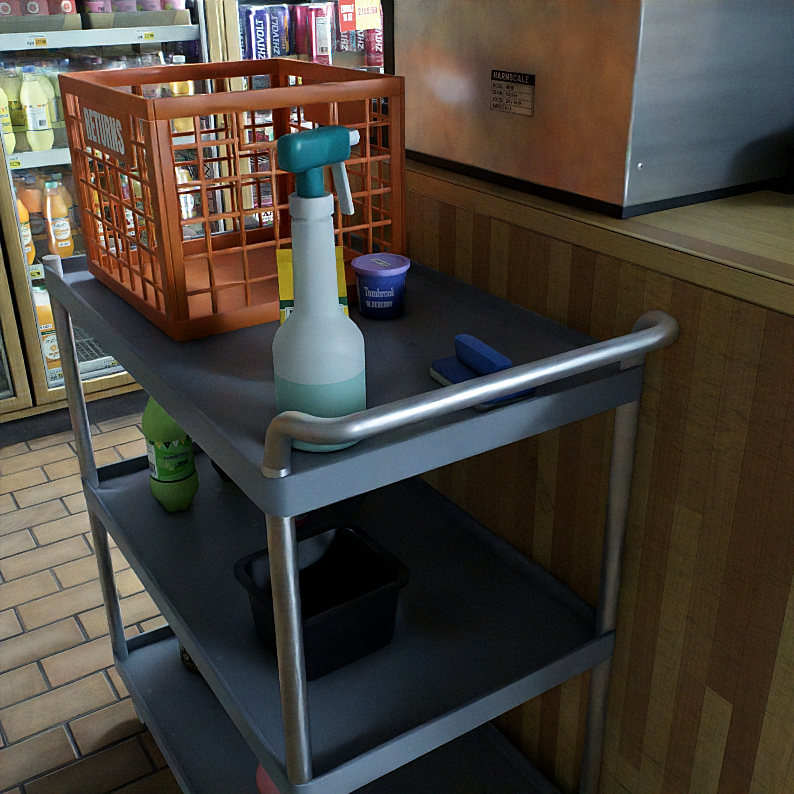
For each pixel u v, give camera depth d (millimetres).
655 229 1016
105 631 1941
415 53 1294
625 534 1072
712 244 960
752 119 1102
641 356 972
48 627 1955
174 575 1275
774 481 913
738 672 1016
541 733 1387
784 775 996
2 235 2474
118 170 1117
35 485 2489
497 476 1321
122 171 1106
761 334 885
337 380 826
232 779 1395
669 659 1106
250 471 798
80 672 1830
